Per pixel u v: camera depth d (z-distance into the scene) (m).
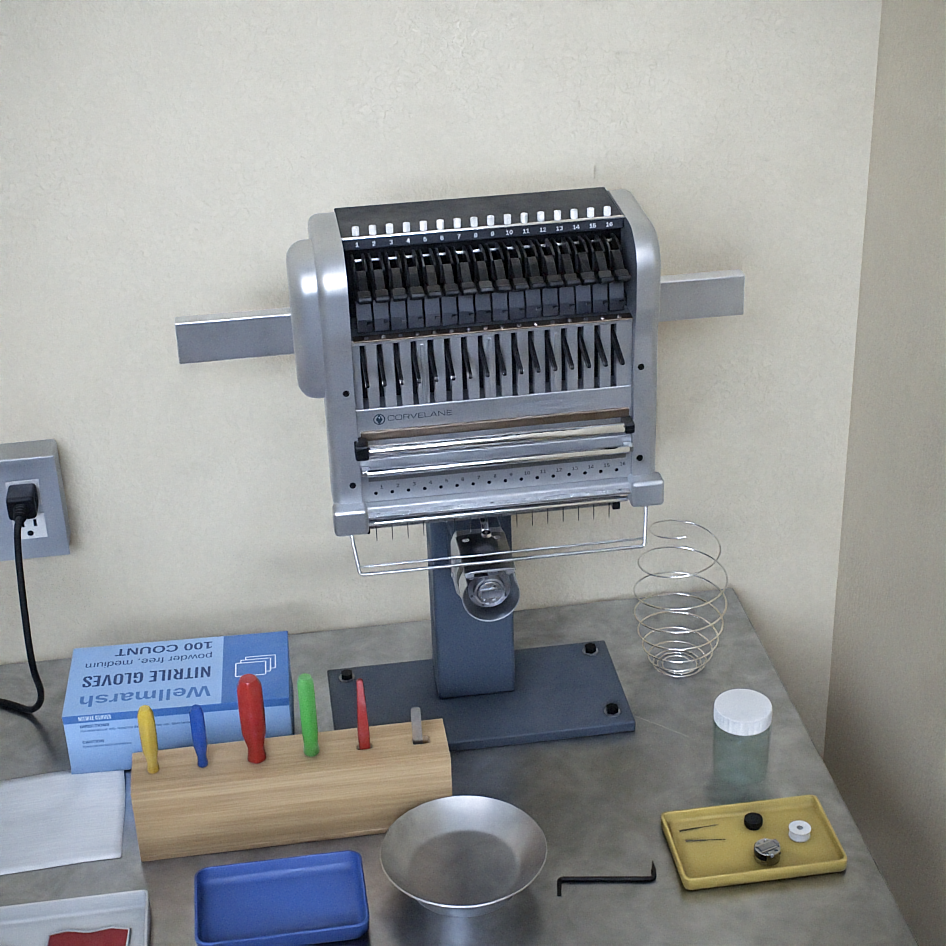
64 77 1.653
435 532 1.714
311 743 1.614
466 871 1.578
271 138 1.708
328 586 1.951
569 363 1.463
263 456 1.866
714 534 1.813
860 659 1.989
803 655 2.090
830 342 1.900
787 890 1.560
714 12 1.713
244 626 1.960
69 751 1.722
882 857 1.978
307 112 1.701
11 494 1.767
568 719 1.772
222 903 1.562
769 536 2.004
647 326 1.481
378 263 1.482
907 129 1.697
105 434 1.828
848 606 2.014
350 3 1.659
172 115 1.684
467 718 1.779
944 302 1.647
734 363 1.895
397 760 1.613
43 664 1.910
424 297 1.423
